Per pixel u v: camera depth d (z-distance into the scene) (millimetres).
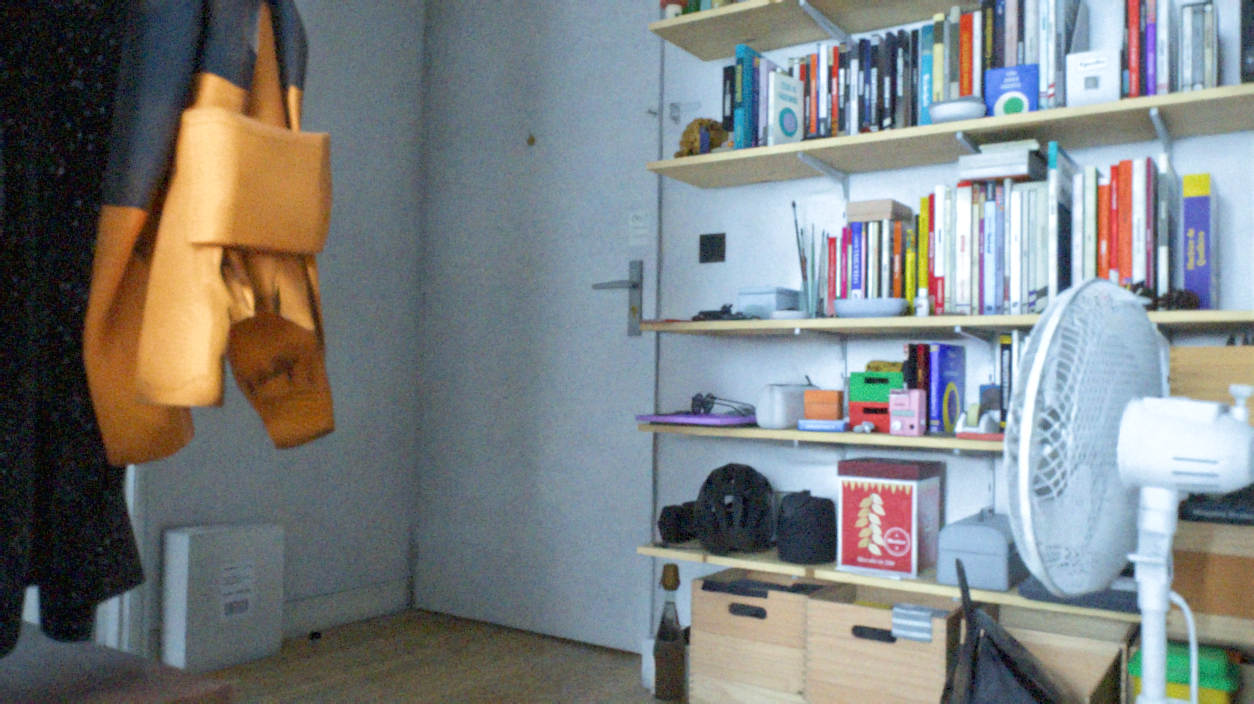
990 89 2071
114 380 997
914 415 2059
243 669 2540
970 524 2002
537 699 2347
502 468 3026
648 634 2706
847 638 2061
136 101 975
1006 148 1997
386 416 3172
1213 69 1830
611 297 2819
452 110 3205
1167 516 1172
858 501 2149
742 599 2224
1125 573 1785
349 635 2894
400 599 3204
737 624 2229
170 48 968
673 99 2749
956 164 2301
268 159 988
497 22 3108
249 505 2753
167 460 2552
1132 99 1826
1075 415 1212
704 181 2567
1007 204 2020
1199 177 1820
